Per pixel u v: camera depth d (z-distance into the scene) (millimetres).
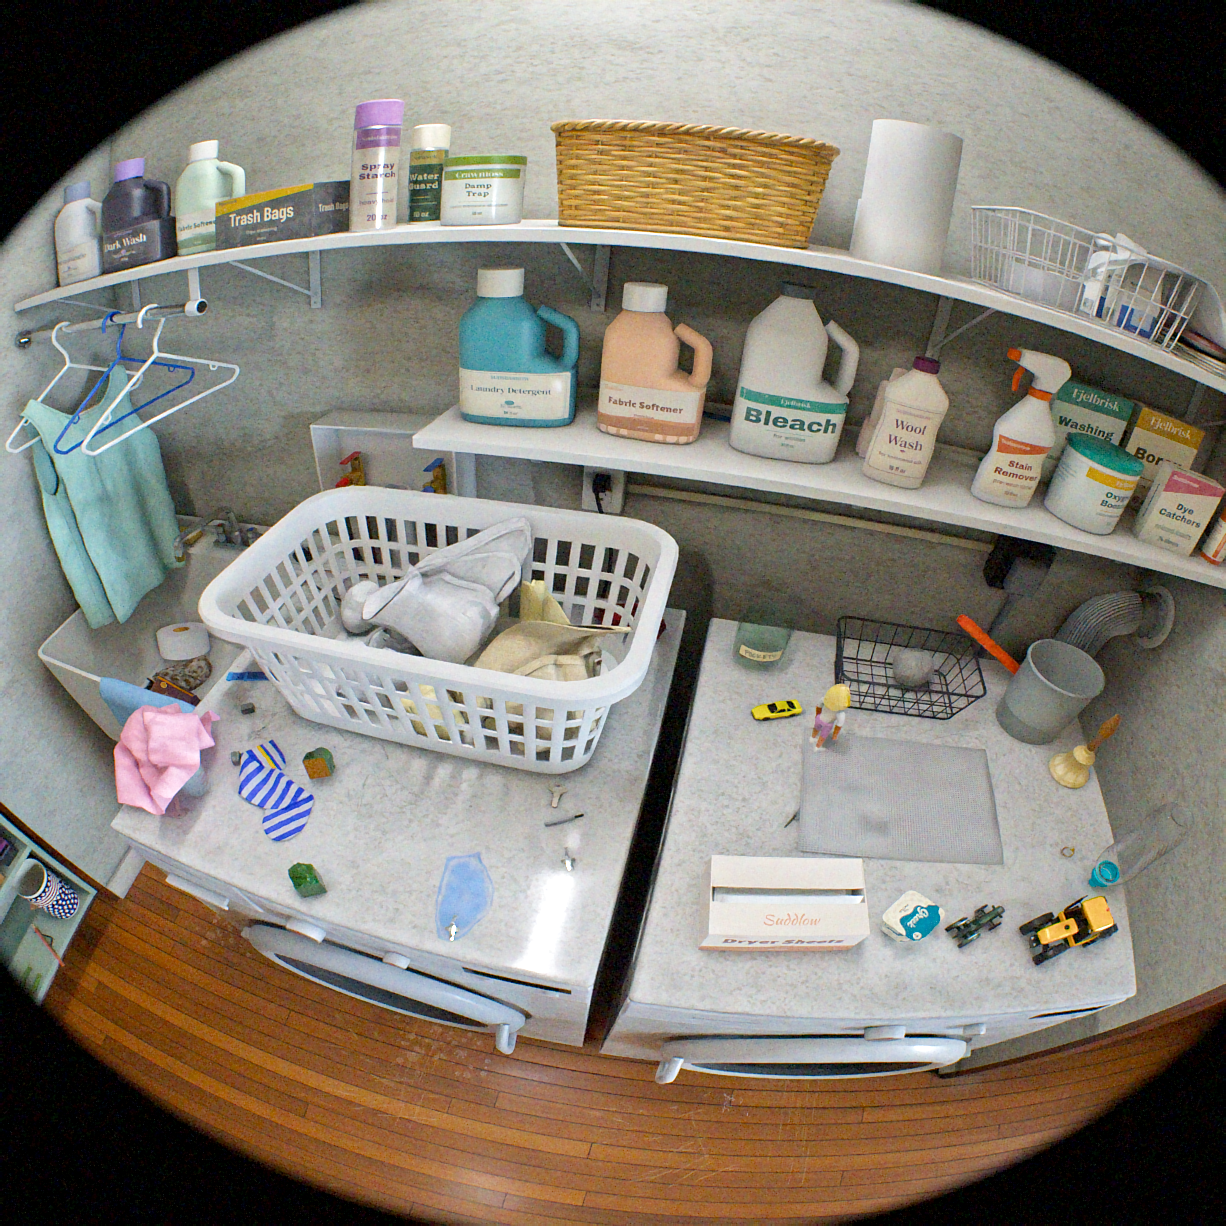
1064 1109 955
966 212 750
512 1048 868
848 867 693
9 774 979
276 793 771
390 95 715
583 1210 818
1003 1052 976
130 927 1265
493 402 895
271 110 720
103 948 1173
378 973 737
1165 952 694
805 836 798
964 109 615
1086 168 623
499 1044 789
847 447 966
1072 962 612
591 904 705
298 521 900
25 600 1032
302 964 940
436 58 659
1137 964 748
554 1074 1173
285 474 1326
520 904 695
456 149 797
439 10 577
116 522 1101
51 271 798
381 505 972
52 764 1134
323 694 802
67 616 1180
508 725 832
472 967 640
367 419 1150
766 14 554
